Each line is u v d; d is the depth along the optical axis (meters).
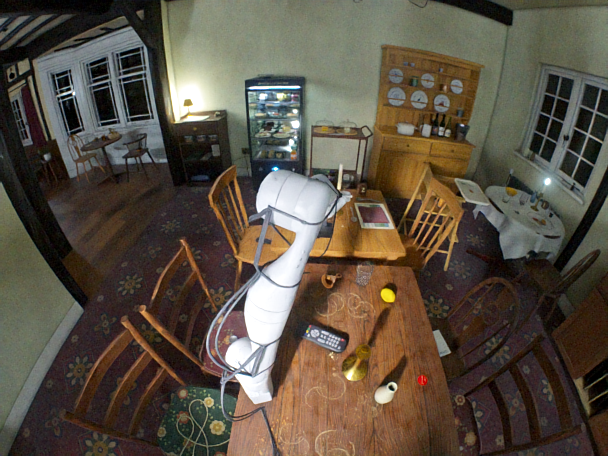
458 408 0.766
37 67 2.627
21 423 0.698
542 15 1.311
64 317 1.408
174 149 3.192
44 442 0.680
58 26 2.200
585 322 0.905
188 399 0.866
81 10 1.793
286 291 0.412
